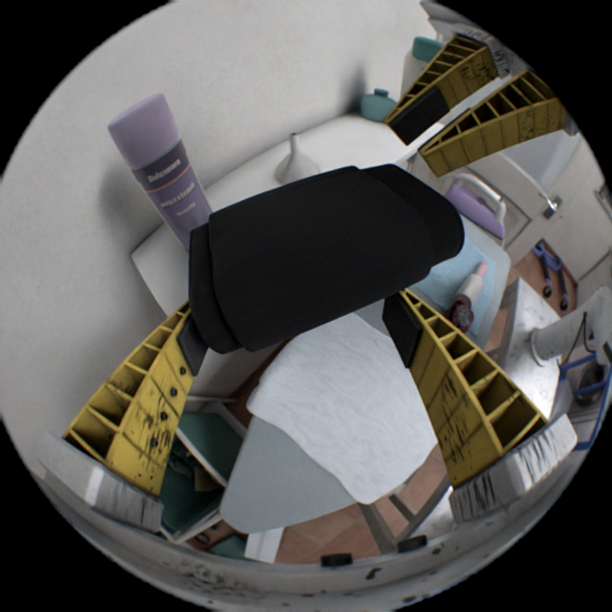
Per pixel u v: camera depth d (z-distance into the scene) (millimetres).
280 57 228
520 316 447
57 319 215
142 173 148
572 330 257
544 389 351
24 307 145
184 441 476
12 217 81
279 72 255
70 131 101
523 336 424
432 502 312
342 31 223
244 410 1230
